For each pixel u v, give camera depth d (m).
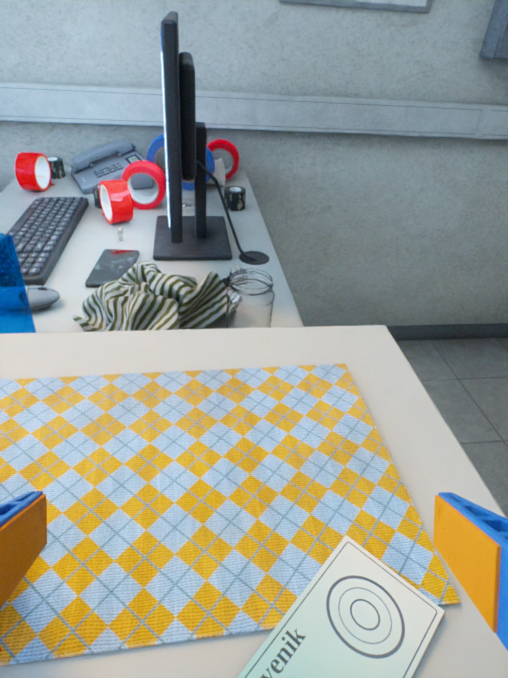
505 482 1.496
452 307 2.049
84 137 1.463
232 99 1.410
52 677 0.237
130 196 1.088
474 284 1.991
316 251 1.802
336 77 1.456
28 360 0.438
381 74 1.467
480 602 0.103
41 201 1.176
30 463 0.340
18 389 0.402
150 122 1.418
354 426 0.390
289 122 1.469
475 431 1.674
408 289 1.963
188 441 0.366
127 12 1.293
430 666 0.252
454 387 1.868
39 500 0.122
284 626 0.259
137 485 0.330
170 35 0.628
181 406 0.397
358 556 0.294
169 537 0.300
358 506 0.327
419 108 1.495
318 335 0.502
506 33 1.356
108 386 0.412
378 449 0.371
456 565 0.115
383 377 0.450
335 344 0.490
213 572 0.283
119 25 1.308
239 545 0.298
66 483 0.328
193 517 0.312
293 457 0.359
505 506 1.422
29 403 0.389
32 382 0.410
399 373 0.457
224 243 1.047
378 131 1.520
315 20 1.361
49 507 0.312
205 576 0.281
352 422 0.394
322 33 1.382
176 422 0.382
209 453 0.358
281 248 1.776
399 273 1.910
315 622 0.262
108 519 0.307
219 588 0.276
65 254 0.986
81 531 0.299
